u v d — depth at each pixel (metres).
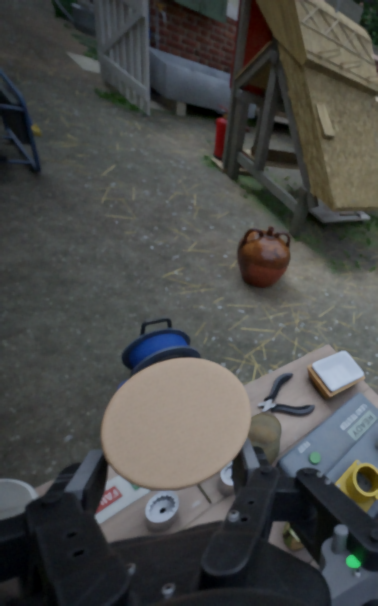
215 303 1.957
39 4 4.507
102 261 1.820
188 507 0.497
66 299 1.566
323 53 2.334
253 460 0.150
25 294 1.498
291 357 1.910
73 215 1.974
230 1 3.883
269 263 2.050
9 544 0.094
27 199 1.911
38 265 1.633
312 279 2.579
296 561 0.094
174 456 0.138
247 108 2.854
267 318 2.054
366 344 2.290
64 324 1.476
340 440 0.635
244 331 1.898
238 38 2.574
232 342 1.805
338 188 2.519
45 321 1.449
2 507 0.382
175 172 2.851
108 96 3.333
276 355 1.872
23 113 1.841
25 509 0.099
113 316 1.608
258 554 0.095
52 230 1.826
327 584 0.090
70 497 0.107
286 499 0.136
